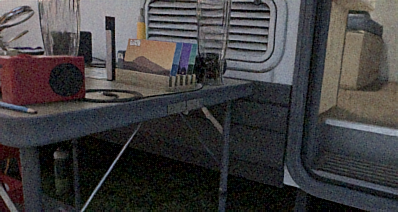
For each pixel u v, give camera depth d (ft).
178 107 2.121
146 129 3.914
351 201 2.999
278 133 3.170
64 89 1.631
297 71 3.019
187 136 3.660
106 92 1.902
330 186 3.118
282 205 5.630
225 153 3.143
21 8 2.189
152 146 3.984
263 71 3.170
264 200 5.772
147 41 2.347
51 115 1.400
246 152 3.360
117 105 1.694
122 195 5.603
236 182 6.450
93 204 5.203
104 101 1.725
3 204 4.138
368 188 3.043
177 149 3.820
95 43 4.140
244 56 3.208
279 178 3.300
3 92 1.491
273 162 3.245
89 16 4.108
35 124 1.350
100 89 2.042
